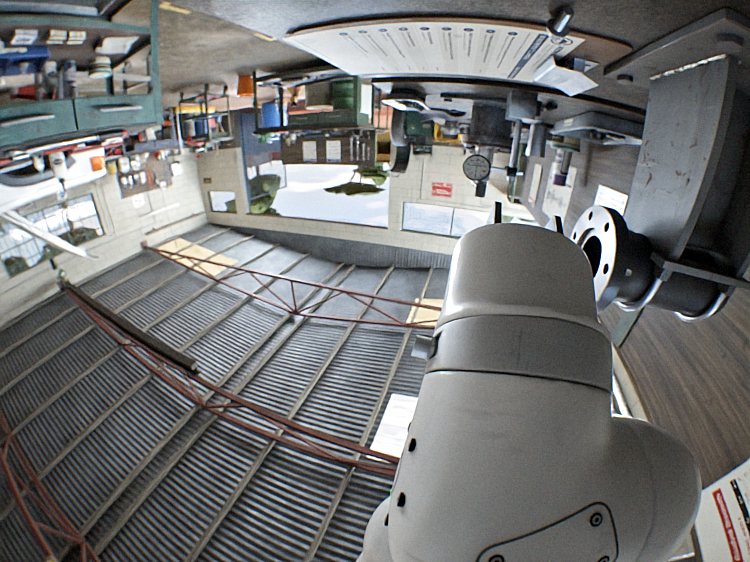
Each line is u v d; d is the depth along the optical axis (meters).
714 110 0.099
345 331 4.295
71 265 4.003
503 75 0.323
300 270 6.393
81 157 1.578
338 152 3.452
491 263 0.108
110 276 4.693
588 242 0.247
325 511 1.883
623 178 0.607
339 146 3.406
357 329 4.466
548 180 1.376
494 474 0.057
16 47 0.283
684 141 0.138
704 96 0.105
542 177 1.511
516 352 0.075
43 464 1.506
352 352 3.926
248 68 2.504
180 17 1.057
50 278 3.561
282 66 2.601
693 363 0.264
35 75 0.760
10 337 2.520
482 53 0.248
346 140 3.339
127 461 2.072
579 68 0.203
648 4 0.077
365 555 0.108
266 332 4.499
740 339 0.187
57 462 1.608
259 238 7.445
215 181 6.889
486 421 0.067
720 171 0.140
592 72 0.228
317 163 3.619
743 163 0.124
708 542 0.107
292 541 1.617
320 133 3.083
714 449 0.173
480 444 0.064
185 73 2.222
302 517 1.835
